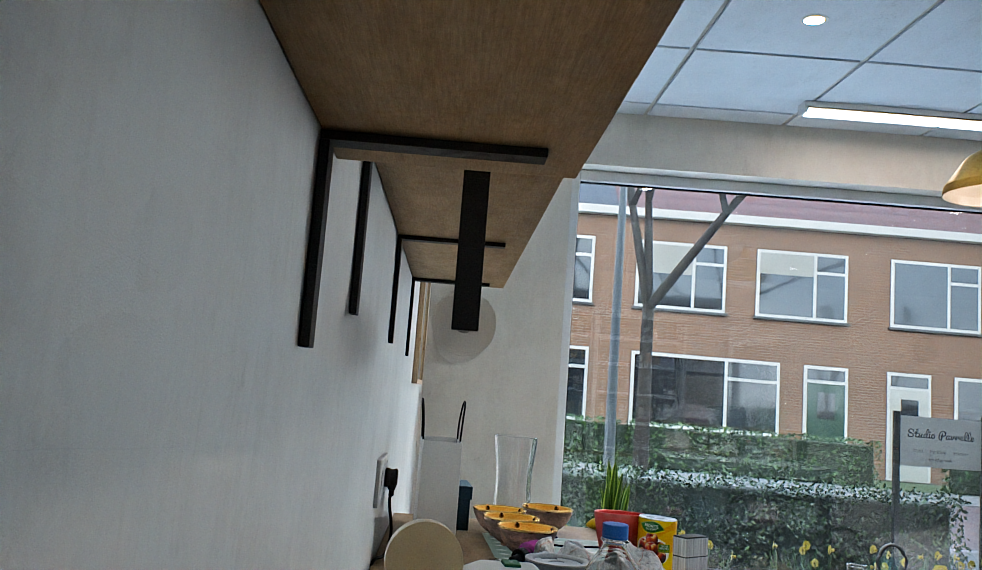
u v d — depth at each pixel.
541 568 1.137
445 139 0.680
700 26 3.072
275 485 0.622
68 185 0.260
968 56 3.160
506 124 0.630
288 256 0.596
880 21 2.940
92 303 0.284
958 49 3.109
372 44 0.503
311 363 0.732
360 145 0.687
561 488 3.938
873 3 2.818
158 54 0.325
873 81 3.459
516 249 1.658
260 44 0.475
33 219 0.241
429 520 1.046
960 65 3.244
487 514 1.948
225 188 0.428
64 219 0.260
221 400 0.454
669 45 3.248
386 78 0.556
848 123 3.964
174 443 0.382
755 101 3.767
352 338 1.013
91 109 0.272
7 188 0.226
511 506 2.096
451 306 1.045
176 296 0.367
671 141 4.023
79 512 0.289
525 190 1.172
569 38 0.473
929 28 2.964
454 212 1.355
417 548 1.030
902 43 3.096
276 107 0.525
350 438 1.087
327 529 0.939
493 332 1.043
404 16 0.462
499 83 0.549
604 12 0.439
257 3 0.463
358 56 0.523
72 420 0.277
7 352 0.233
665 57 3.362
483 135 0.662
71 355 0.272
